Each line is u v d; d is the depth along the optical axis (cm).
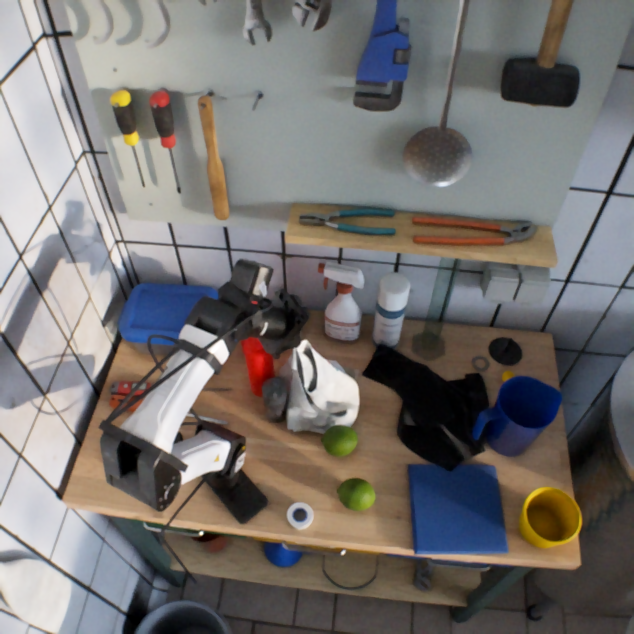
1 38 79.4
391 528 107.9
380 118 94.1
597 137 94.0
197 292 131.4
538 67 78.6
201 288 132.1
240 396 125.6
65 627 118.7
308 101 93.2
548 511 109.0
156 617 158.2
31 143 92.2
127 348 133.4
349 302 124.3
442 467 113.7
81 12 84.2
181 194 113.0
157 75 92.2
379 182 104.8
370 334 135.5
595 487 118.2
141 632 154.3
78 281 114.9
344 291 120.8
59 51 93.4
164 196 113.9
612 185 101.5
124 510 109.9
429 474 113.2
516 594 180.5
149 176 110.1
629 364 116.4
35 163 94.2
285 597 181.2
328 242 105.5
